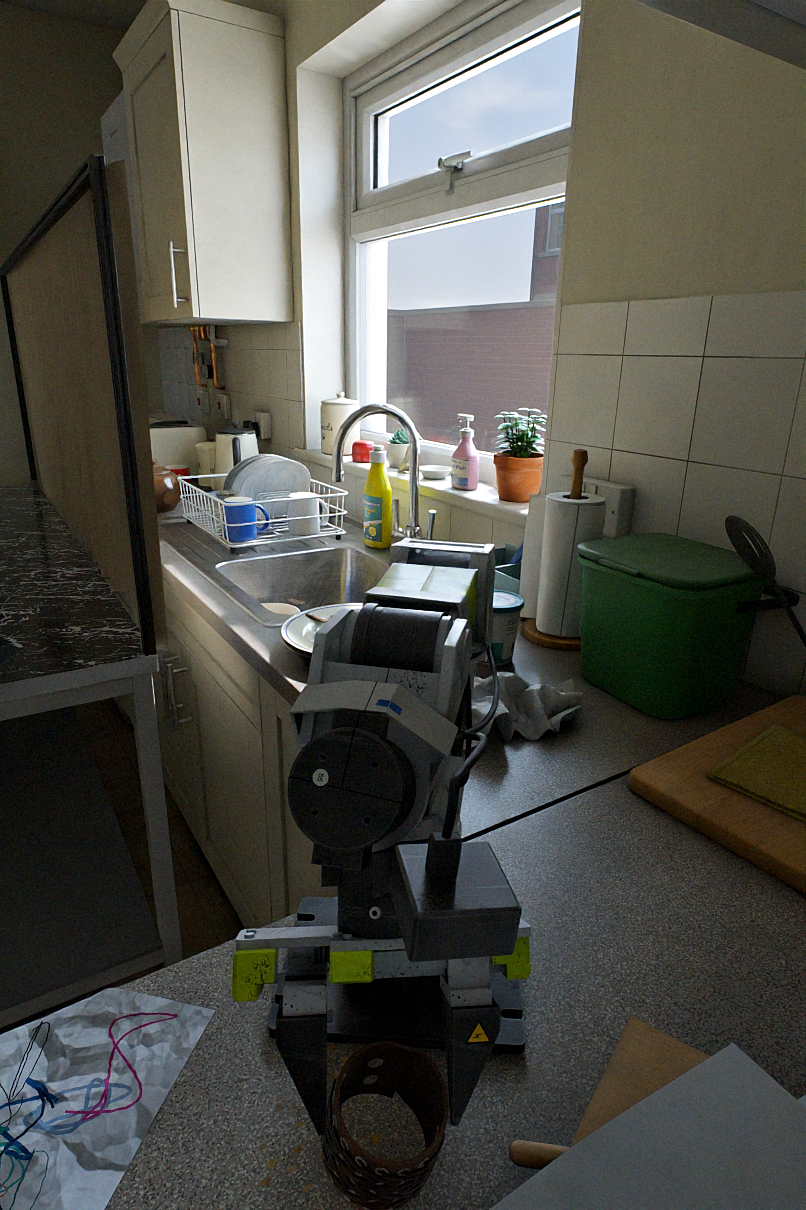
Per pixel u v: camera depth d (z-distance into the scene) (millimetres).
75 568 1713
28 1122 438
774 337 952
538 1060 484
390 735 381
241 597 1374
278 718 1174
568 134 1382
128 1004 519
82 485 1809
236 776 1461
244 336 2519
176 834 2115
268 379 2402
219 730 1515
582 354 1235
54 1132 433
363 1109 451
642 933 593
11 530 2053
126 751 2545
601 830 722
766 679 1043
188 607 1536
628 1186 394
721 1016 520
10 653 1232
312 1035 365
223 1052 485
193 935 1751
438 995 506
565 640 1166
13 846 1704
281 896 1307
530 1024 510
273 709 1175
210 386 2915
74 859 1665
